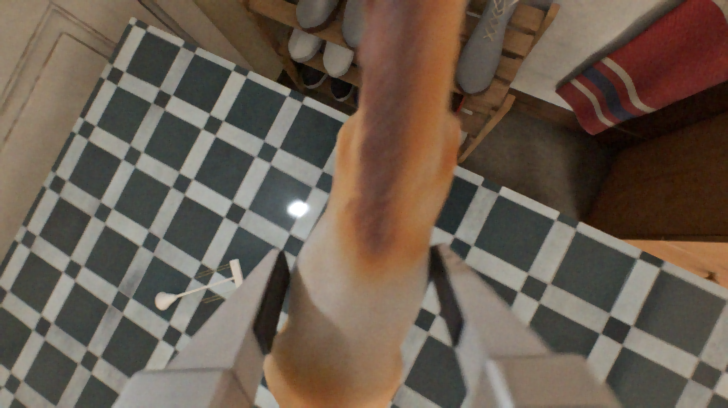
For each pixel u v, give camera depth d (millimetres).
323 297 87
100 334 484
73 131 525
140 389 57
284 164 464
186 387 57
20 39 489
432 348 410
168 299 450
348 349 84
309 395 86
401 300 87
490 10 611
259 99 479
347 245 81
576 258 394
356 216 70
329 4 712
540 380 56
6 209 578
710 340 365
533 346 65
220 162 480
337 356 85
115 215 499
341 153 80
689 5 534
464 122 882
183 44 509
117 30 607
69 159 522
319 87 1172
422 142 59
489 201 416
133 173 501
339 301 85
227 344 68
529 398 54
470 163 1162
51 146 599
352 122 87
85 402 477
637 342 376
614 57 708
